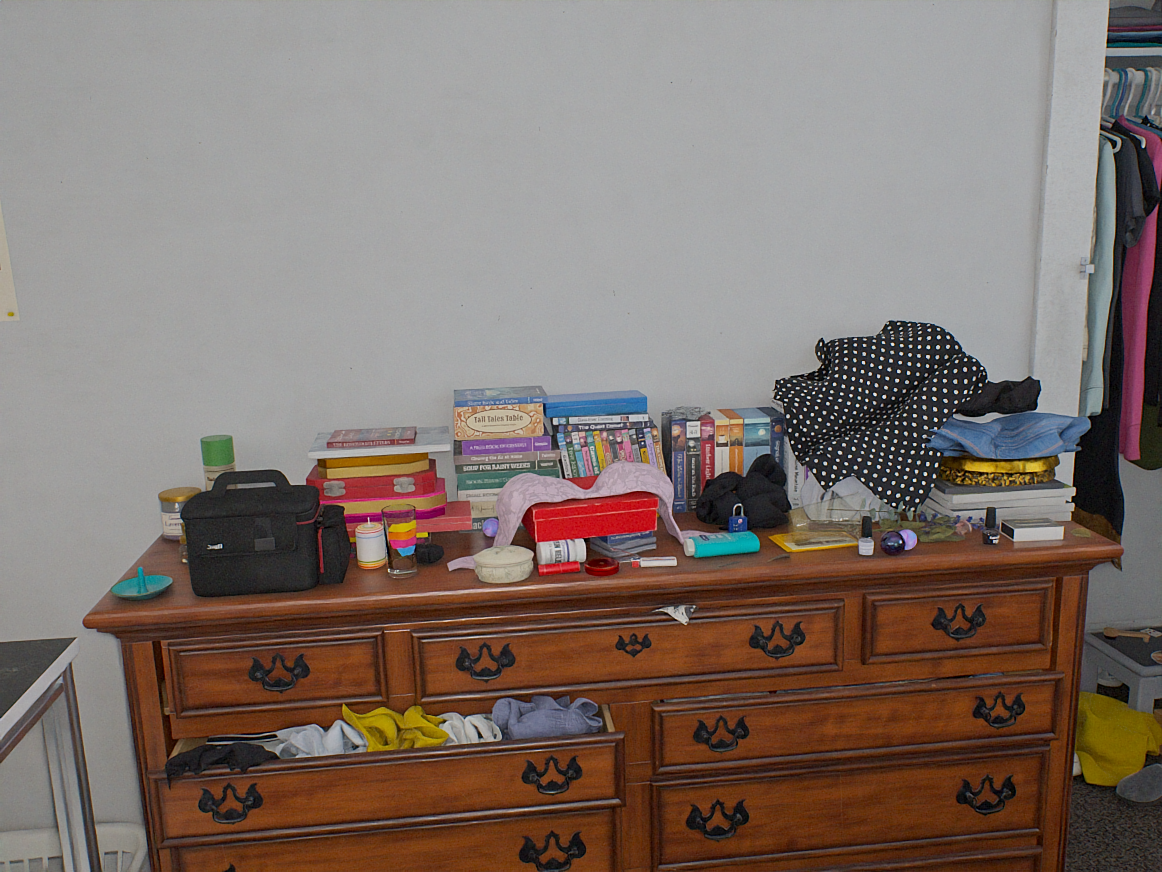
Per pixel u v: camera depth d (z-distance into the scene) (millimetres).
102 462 2054
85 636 2123
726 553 1803
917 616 1820
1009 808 1926
